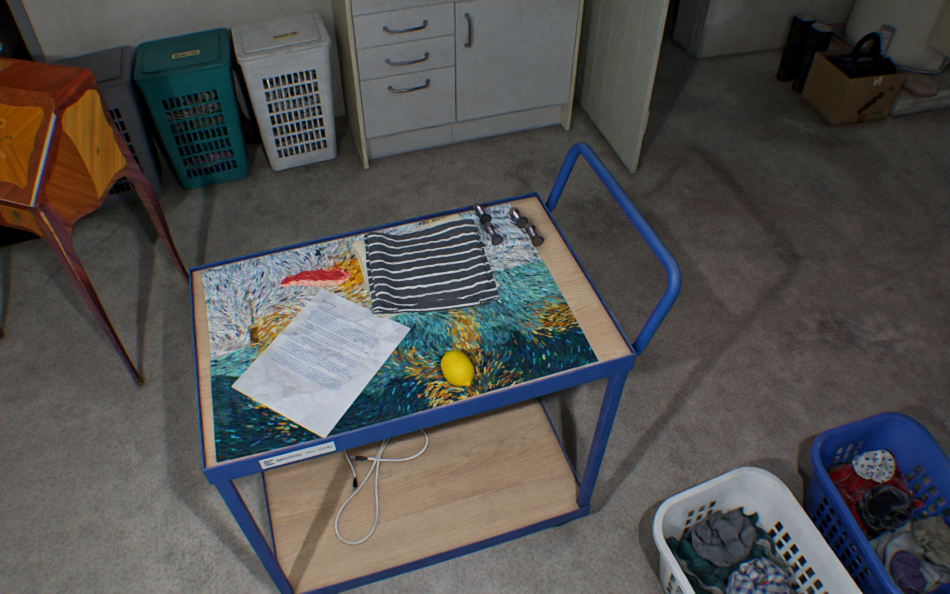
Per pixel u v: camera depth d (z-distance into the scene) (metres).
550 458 1.837
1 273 2.554
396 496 1.759
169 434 2.073
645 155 3.073
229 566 1.792
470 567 1.805
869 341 2.336
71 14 2.532
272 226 2.735
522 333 1.319
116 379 2.212
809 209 2.831
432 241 1.469
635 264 2.593
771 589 1.526
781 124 3.277
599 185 2.919
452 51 2.721
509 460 1.833
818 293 2.495
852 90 3.133
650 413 2.140
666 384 2.216
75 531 1.842
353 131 3.107
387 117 2.843
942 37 3.227
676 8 4.171
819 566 1.579
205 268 1.437
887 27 3.290
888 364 2.265
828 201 2.870
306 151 2.962
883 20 3.382
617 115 2.963
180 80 2.516
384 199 2.848
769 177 2.978
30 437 2.050
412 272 1.409
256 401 1.209
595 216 2.780
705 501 1.717
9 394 2.160
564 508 1.737
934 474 1.747
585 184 2.922
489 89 2.906
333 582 1.600
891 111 3.345
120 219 2.771
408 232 1.494
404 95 2.795
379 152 3.032
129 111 2.544
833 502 1.699
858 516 1.723
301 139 2.970
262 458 1.130
